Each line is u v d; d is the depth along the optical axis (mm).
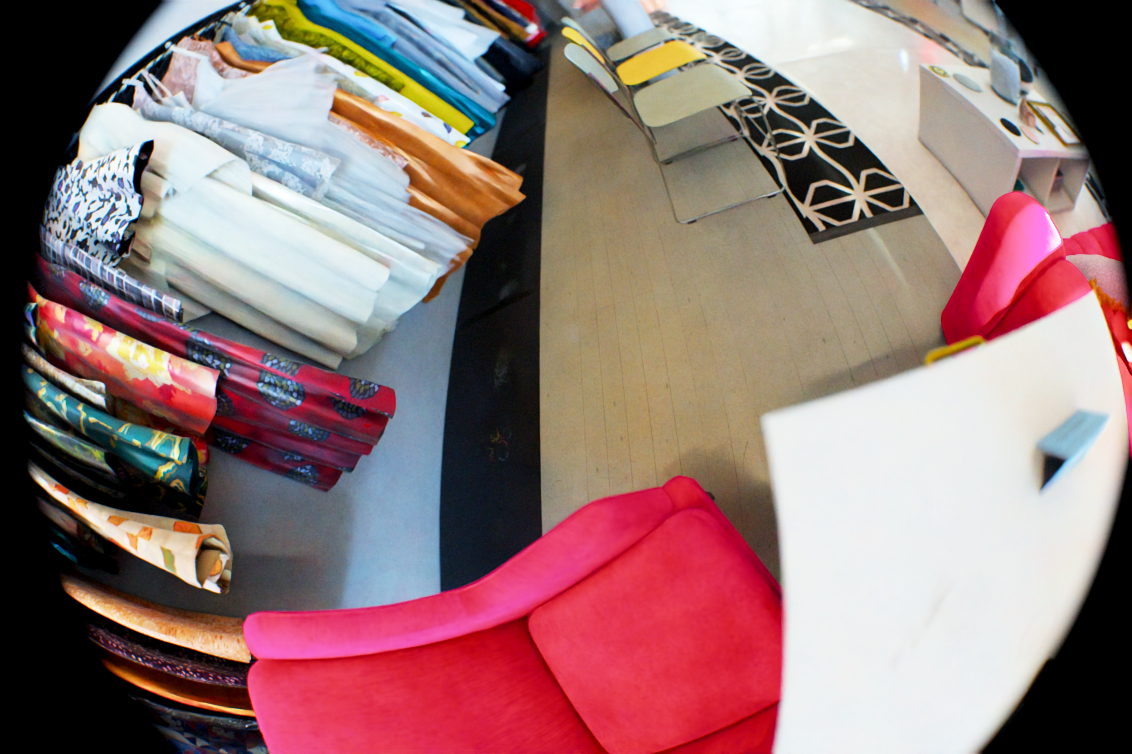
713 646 407
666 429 1076
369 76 1024
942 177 682
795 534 218
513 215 2037
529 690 489
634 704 413
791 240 1035
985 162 399
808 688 151
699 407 1042
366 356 1379
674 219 1350
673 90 997
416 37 1252
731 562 466
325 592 882
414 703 343
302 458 920
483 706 403
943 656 86
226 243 596
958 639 84
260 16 405
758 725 288
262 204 607
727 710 338
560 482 1213
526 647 599
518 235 1912
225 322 804
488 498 1357
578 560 489
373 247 970
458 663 478
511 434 1408
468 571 1280
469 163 1262
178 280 553
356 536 1096
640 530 544
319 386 693
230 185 521
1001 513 105
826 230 961
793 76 1244
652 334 1223
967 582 106
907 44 761
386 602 1084
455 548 1360
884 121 877
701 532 508
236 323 848
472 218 1475
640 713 400
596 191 1693
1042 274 154
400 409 1479
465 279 2055
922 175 745
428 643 487
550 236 1750
